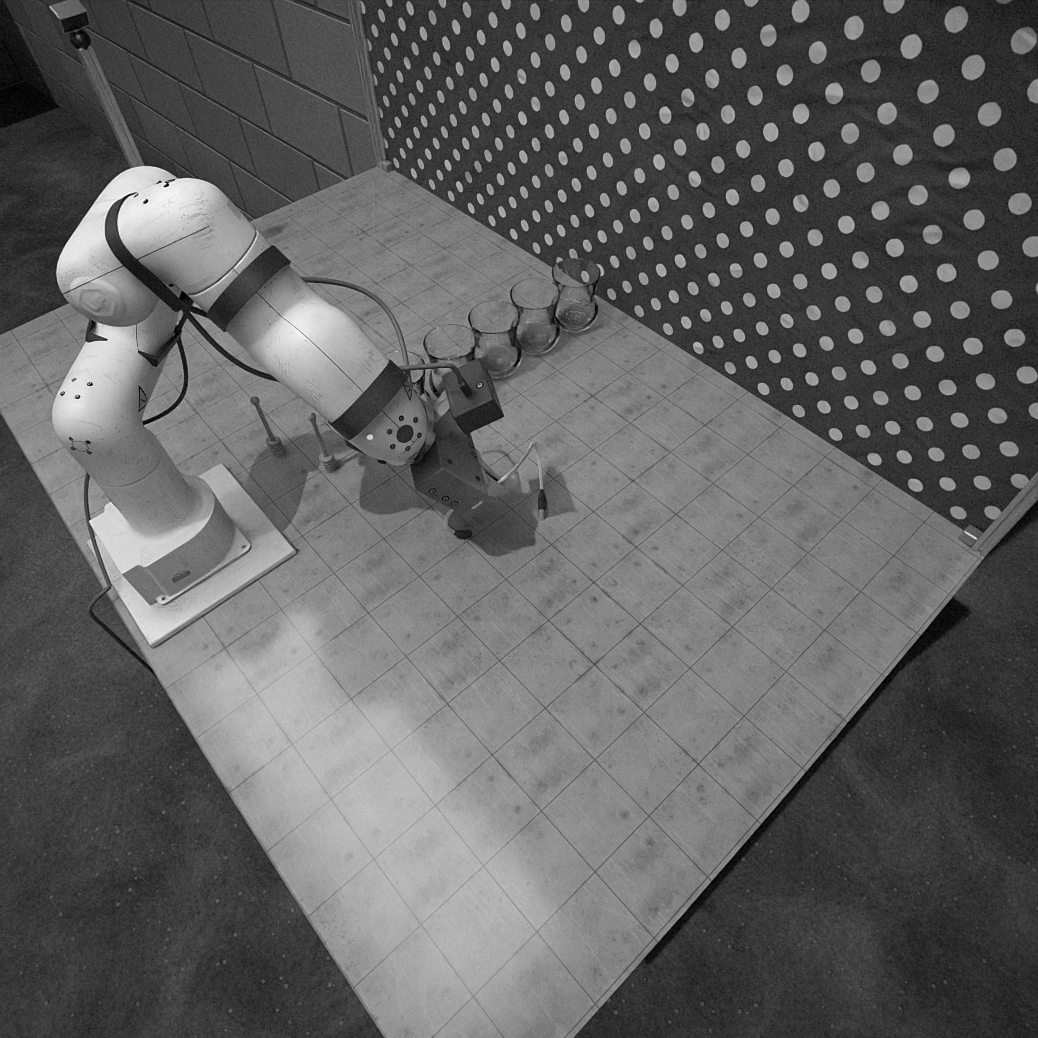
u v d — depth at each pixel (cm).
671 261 104.5
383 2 120.6
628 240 108.9
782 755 74.8
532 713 78.2
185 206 50.9
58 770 151.9
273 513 95.5
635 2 84.5
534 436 102.9
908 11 63.5
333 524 94.2
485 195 130.3
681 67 84.9
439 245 132.5
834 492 95.7
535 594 87.2
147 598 84.9
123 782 150.3
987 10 58.9
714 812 71.5
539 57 101.2
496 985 62.9
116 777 150.9
